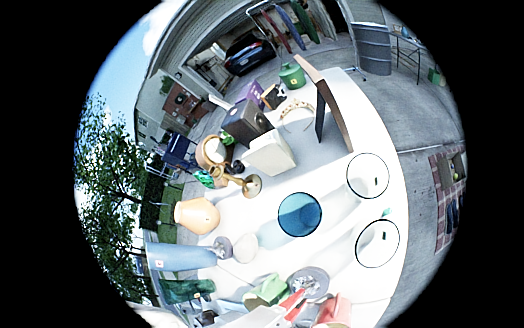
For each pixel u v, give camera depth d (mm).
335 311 65
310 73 117
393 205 145
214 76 3903
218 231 371
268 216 297
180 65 2005
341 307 77
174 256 198
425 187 348
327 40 2138
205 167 397
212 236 378
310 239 220
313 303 137
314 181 270
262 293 139
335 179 243
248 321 53
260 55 2746
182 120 4346
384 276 83
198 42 1486
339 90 323
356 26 402
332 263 170
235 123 277
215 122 2982
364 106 253
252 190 344
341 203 217
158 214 4061
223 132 421
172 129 5289
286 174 319
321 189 253
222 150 439
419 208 346
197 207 313
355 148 239
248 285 232
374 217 163
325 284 139
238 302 206
